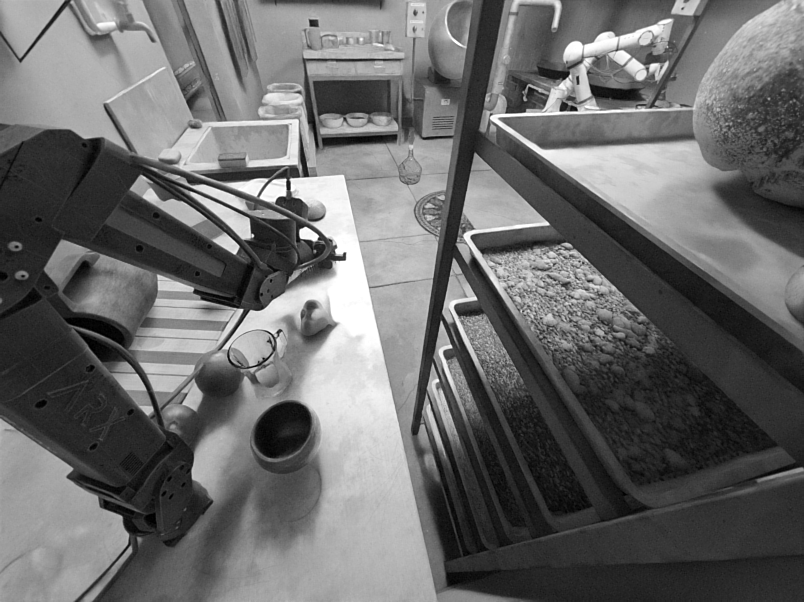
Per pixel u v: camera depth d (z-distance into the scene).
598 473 0.288
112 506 0.311
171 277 0.290
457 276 1.879
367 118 3.287
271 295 0.404
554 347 0.388
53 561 0.332
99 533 0.350
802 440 0.134
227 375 0.434
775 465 0.266
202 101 4.411
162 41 3.949
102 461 0.239
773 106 0.239
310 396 0.476
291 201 0.478
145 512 0.283
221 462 0.406
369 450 0.423
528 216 2.419
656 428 0.318
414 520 0.369
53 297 0.404
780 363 0.155
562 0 3.310
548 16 3.385
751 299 0.157
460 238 2.159
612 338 0.401
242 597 0.318
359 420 0.452
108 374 0.231
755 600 0.189
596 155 0.385
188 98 4.479
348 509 0.374
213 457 0.410
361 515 0.370
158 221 0.243
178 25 4.511
